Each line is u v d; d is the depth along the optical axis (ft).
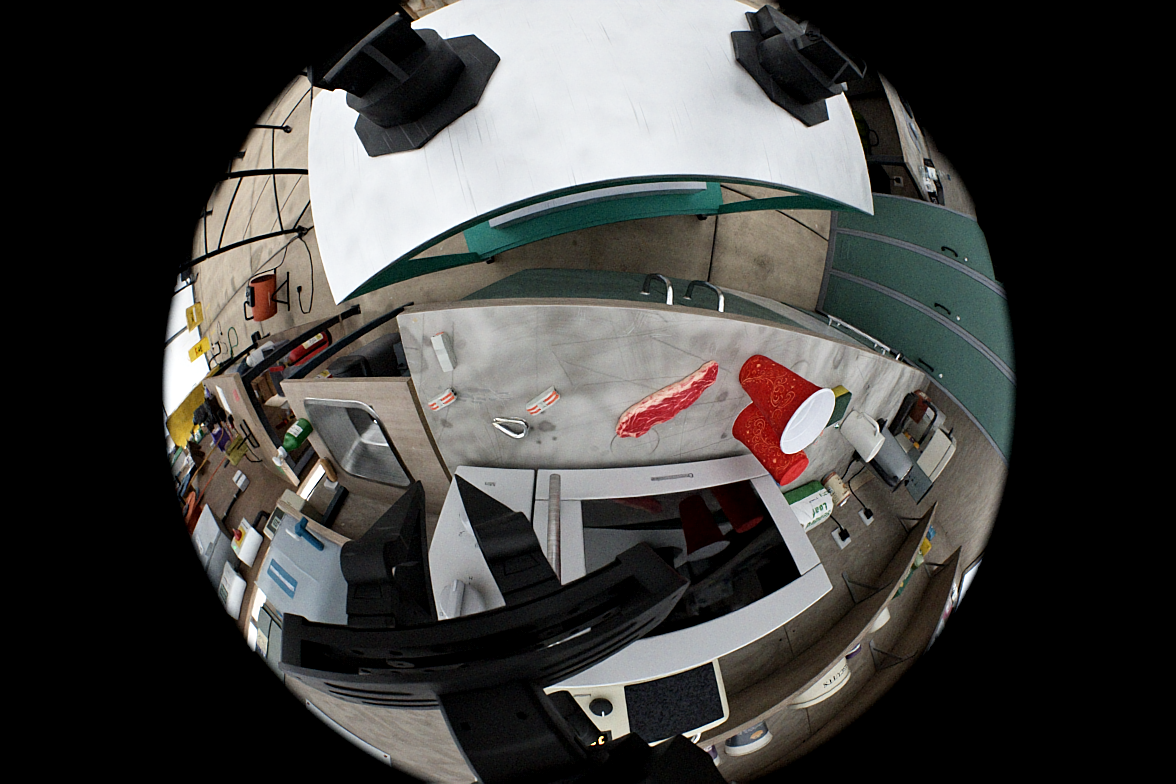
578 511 0.829
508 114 0.471
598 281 1.842
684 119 0.504
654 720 0.298
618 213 2.354
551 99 0.452
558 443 0.986
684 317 0.743
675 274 3.438
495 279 3.280
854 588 0.864
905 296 1.420
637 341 0.778
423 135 0.429
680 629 0.450
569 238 3.074
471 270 3.155
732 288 3.572
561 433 0.958
